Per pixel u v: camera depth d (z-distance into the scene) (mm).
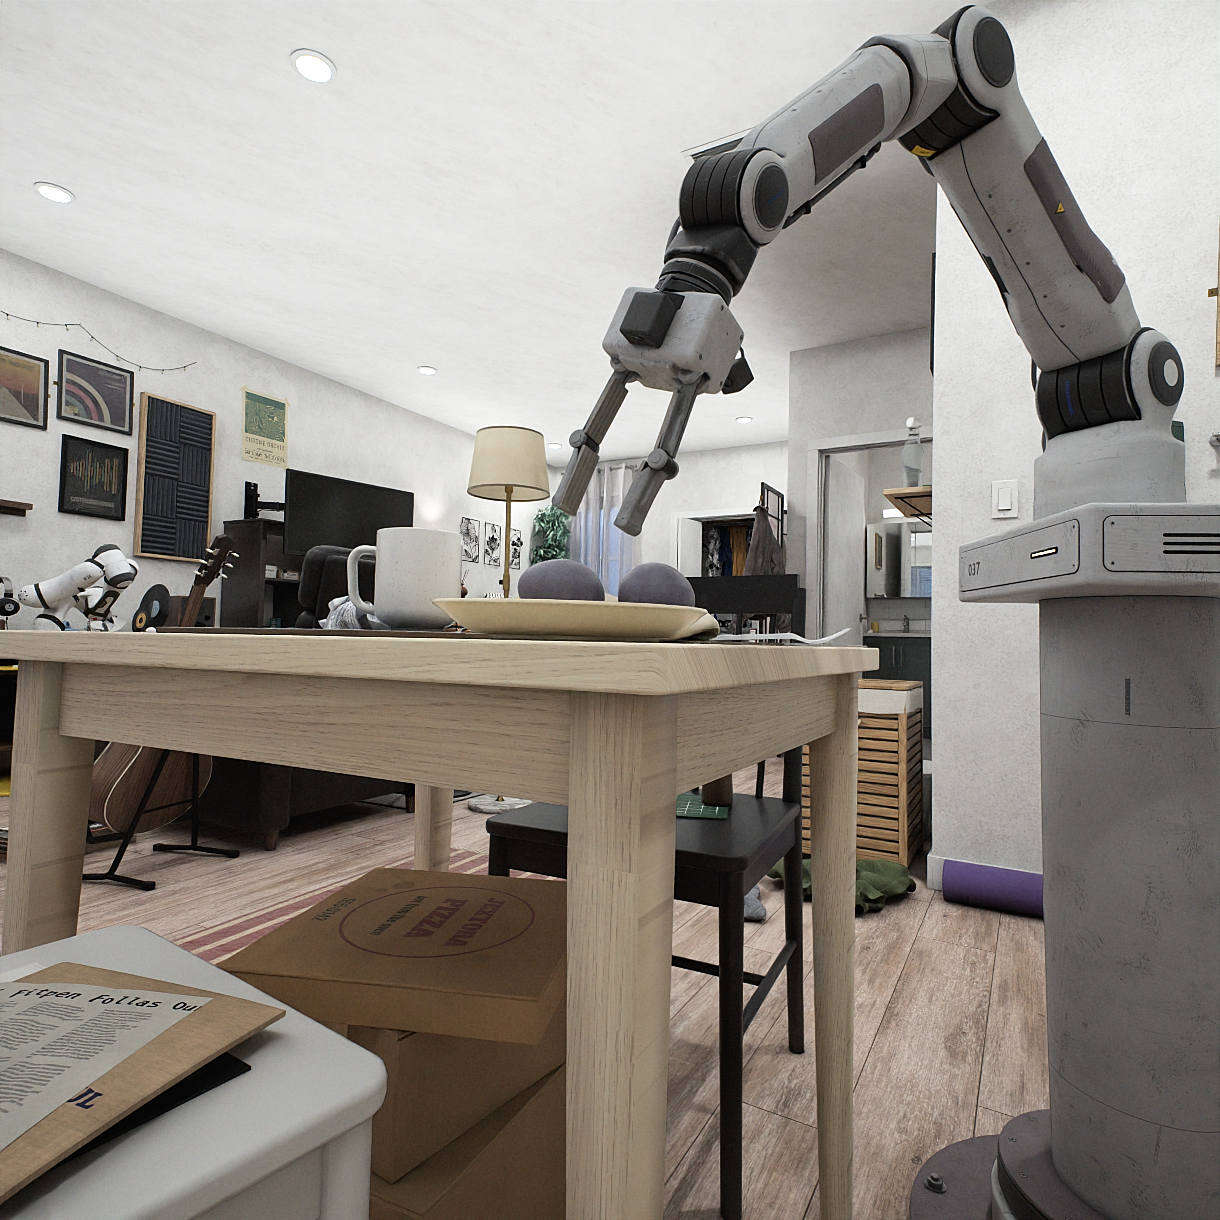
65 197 3567
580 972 475
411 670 523
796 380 5126
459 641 504
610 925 465
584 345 5114
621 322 636
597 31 2530
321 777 2775
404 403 6473
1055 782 900
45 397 4236
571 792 483
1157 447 852
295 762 635
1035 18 2356
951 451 2397
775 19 2474
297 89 2835
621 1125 457
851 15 2458
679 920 2027
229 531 5081
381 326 4895
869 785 2515
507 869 1196
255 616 4908
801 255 3901
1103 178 2244
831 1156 976
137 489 4643
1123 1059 831
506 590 3370
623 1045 458
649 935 469
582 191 3390
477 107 2889
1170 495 853
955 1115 1234
